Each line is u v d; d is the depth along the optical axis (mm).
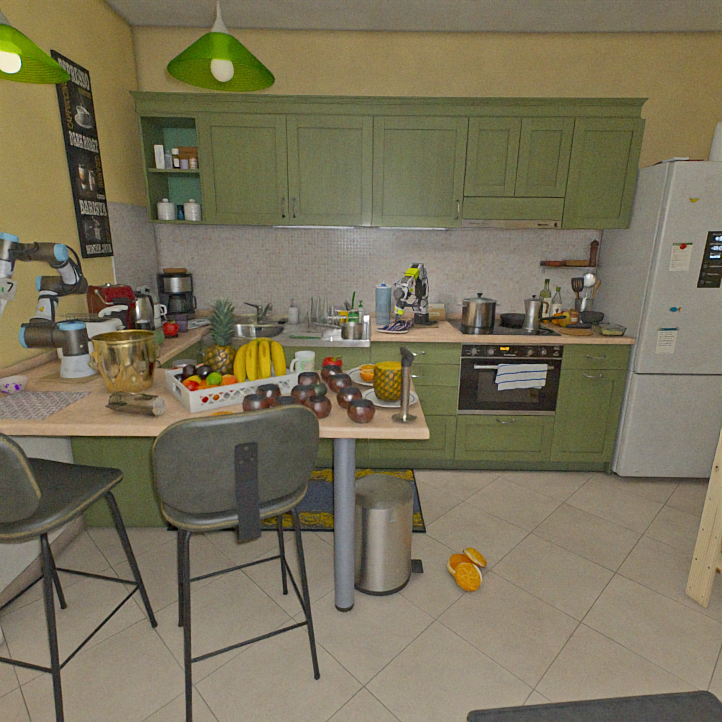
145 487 2360
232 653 1707
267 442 1275
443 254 3209
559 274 3245
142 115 2691
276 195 2790
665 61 2915
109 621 1843
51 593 1370
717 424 2820
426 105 2673
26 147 1987
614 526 2481
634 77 2936
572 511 2608
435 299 3289
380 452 2950
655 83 2945
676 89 2954
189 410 1535
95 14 2488
